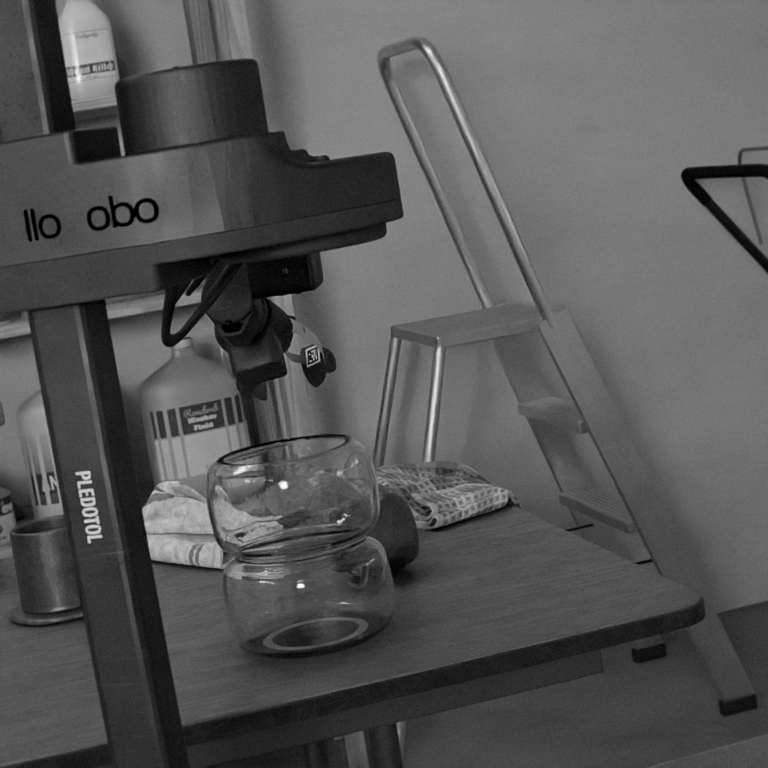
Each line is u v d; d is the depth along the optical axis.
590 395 3.181
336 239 1.039
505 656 1.368
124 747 1.072
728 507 3.915
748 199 3.661
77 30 3.120
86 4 3.134
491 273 3.723
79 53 3.125
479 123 3.686
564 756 3.208
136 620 1.056
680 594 1.440
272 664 1.428
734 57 3.821
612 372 3.814
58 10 3.442
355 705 1.340
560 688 3.595
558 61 3.718
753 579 3.949
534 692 3.597
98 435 1.041
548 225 3.745
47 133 1.016
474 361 3.731
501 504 1.855
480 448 3.752
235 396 3.297
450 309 3.707
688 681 3.506
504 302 3.476
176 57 3.511
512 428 3.766
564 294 3.769
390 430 3.697
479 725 3.451
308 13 3.571
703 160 3.824
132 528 1.061
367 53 3.611
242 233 0.997
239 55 3.111
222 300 1.447
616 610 1.425
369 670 1.371
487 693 1.431
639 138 3.781
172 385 3.246
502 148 3.704
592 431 3.184
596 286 3.786
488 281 3.722
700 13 3.791
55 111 1.021
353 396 3.670
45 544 1.676
